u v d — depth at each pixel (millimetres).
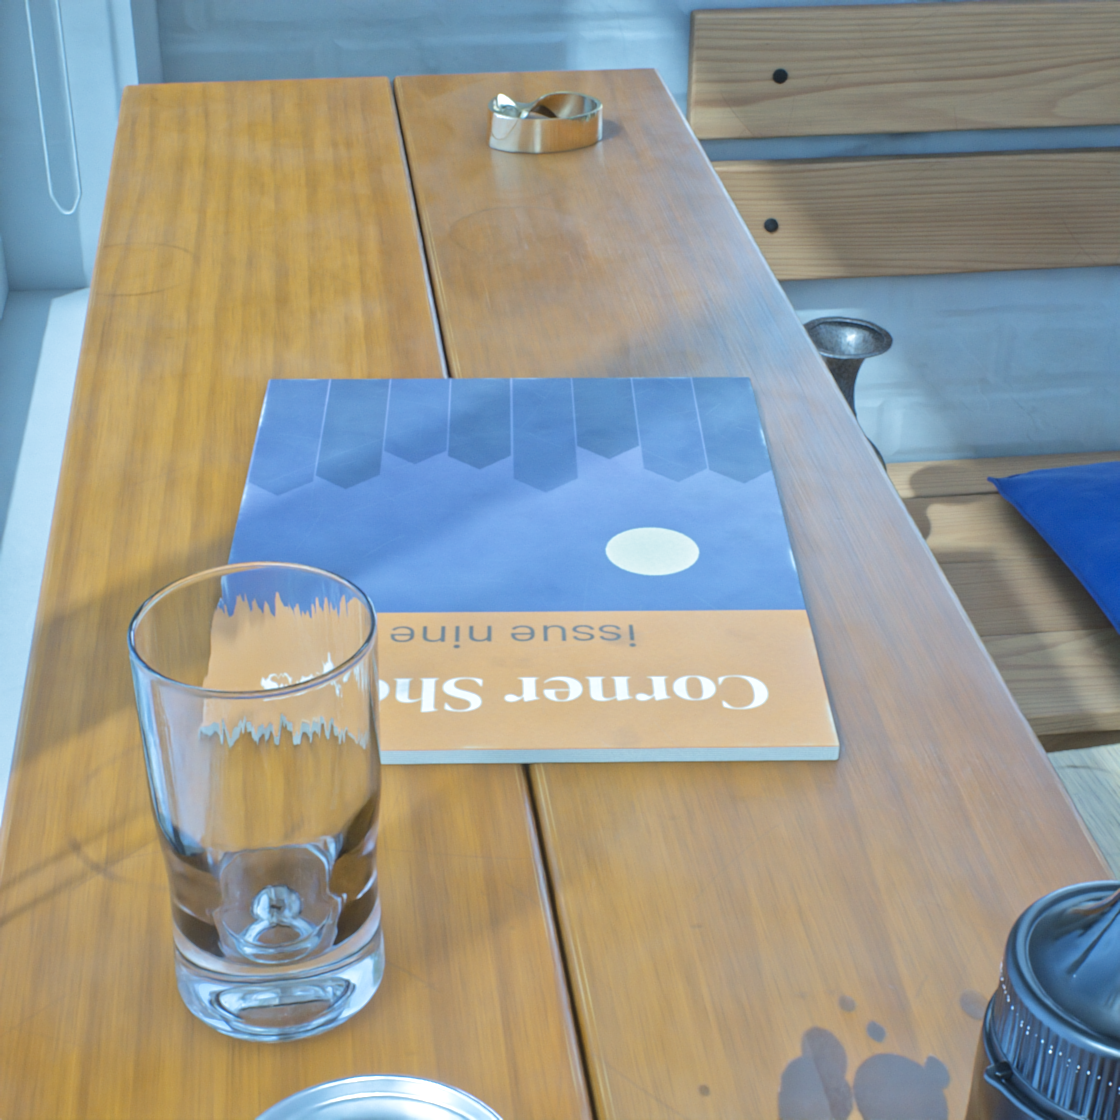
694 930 590
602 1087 538
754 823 633
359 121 1205
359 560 757
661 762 660
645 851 621
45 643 718
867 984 571
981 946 585
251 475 814
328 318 960
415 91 1254
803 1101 532
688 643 710
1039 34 1829
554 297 983
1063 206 1918
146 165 1137
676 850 622
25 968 575
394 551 763
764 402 887
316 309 969
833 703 690
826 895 604
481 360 922
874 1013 561
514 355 927
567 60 1811
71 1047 548
